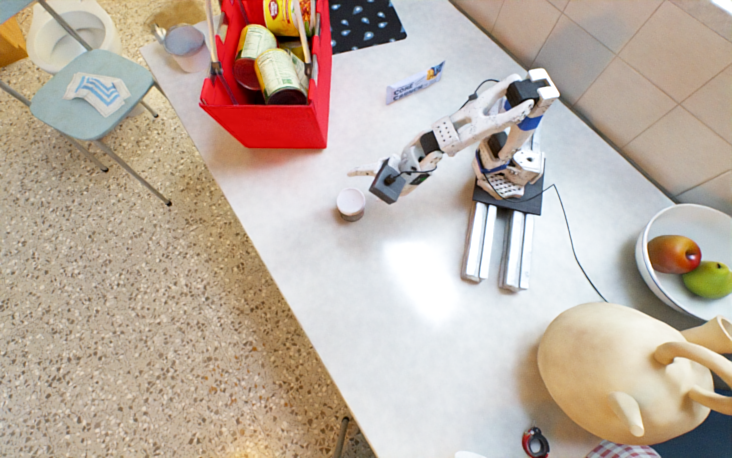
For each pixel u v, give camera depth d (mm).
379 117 762
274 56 581
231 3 620
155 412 1207
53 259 1413
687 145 629
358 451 1167
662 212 591
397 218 671
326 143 707
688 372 377
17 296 1356
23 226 1467
